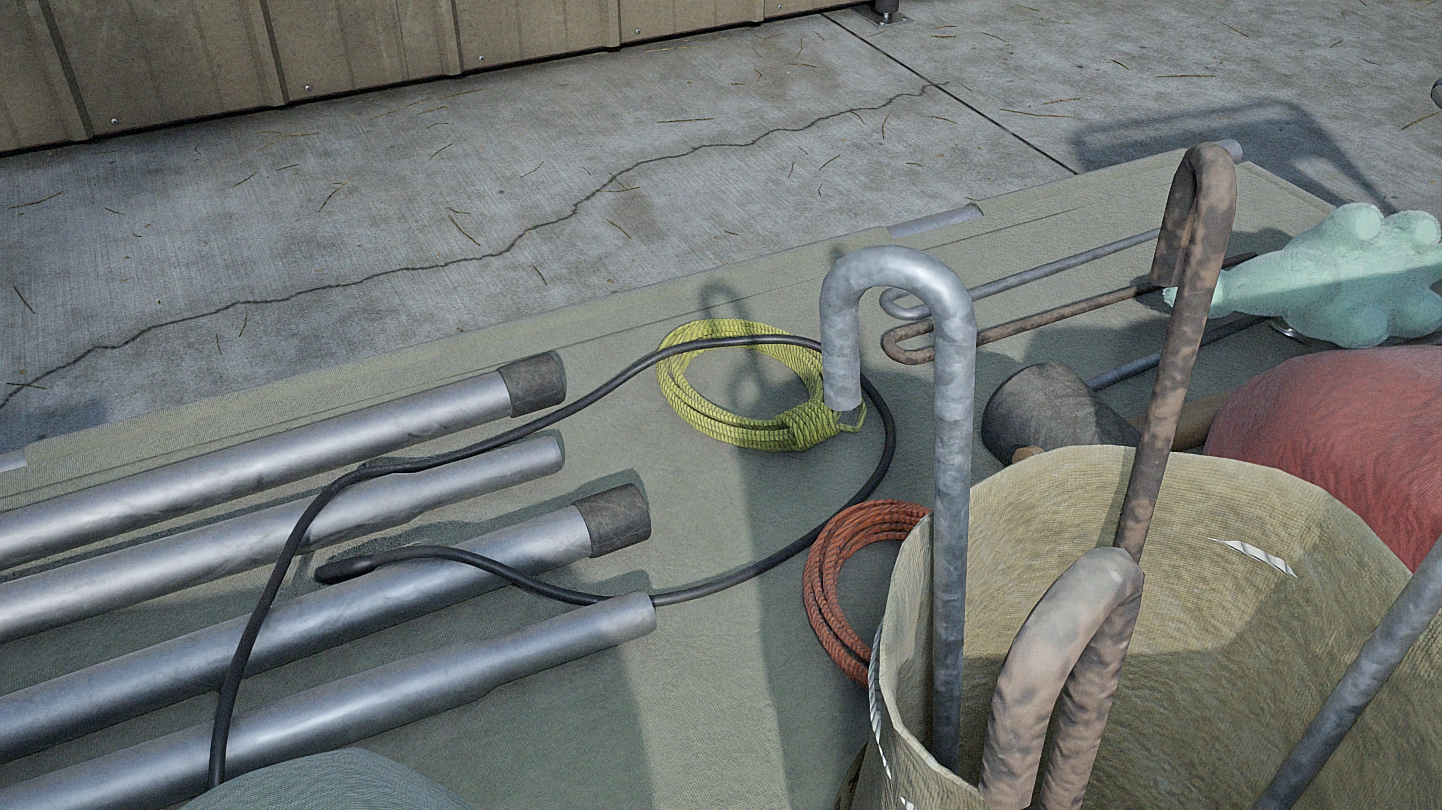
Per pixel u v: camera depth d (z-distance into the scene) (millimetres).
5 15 1695
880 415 666
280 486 615
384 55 1975
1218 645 341
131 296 1519
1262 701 336
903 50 2201
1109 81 2088
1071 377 598
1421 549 365
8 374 1384
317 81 1950
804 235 1650
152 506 578
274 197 1734
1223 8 2388
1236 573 324
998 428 600
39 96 1776
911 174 1799
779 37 2252
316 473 615
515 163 1824
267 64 1883
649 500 610
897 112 1980
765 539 589
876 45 2221
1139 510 309
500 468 599
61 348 1426
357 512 571
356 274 1564
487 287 1539
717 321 712
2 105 1758
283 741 467
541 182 1774
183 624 542
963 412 247
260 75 1898
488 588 546
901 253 233
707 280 770
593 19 2108
